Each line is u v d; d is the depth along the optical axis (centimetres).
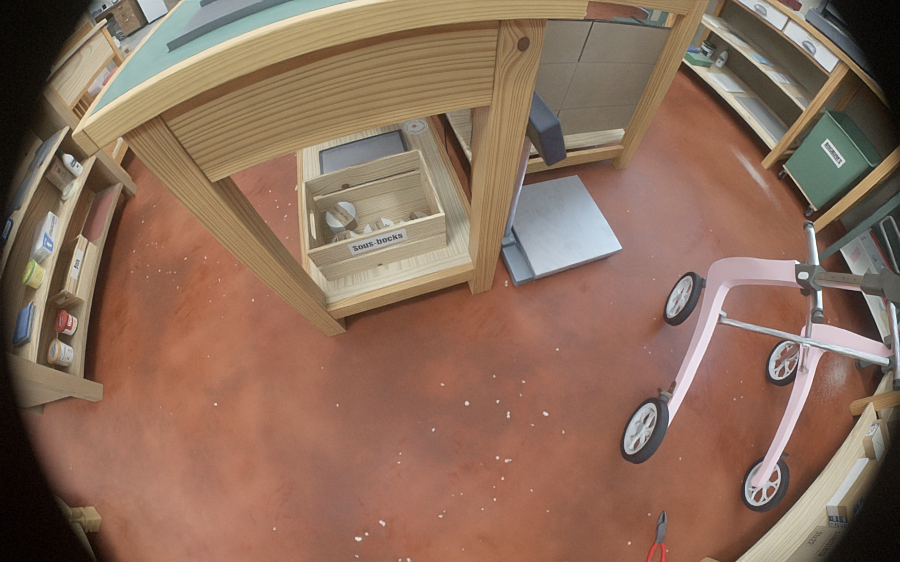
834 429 81.2
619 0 63.9
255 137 35.9
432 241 90.2
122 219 124.7
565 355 100.3
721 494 77.5
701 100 172.7
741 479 78.8
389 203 101.3
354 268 89.2
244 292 107.9
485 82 40.7
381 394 94.5
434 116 148.6
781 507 71.4
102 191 117.6
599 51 84.6
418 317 105.3
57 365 75.6
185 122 29.2
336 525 76.6
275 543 72.1
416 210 100.1
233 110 31.2
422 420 91.5
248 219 49.7
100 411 82.4
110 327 98.6
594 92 103.0
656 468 83.7
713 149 149.1
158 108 23.1
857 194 91.0
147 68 22.7
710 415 90.0
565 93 100.8
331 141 116.1
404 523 78.1
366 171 91.5
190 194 37.8
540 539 76.1
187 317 102.7
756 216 129.1
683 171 138.7
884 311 79.1
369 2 24.0
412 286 90.3
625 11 241.9
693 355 78.5
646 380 96.3
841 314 105.2
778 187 140.8
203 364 95.4
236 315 103.9
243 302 106.1
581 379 96.9
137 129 25.8
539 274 103.7
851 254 95.8
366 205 101.0
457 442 88.9
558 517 78.8
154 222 122.9
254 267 58.2
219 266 112.4
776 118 153.9
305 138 39.3
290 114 35.3
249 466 82.1
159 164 31.3
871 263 94.3
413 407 93.1
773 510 71.5
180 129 29.5
